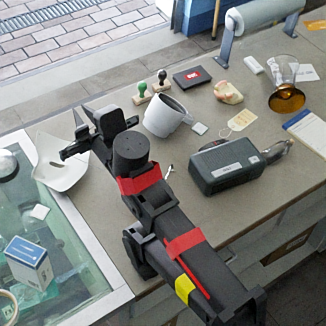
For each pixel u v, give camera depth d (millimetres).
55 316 1322
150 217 781
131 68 2803
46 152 1178
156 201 800
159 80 1336
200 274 734
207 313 766
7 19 3020
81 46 2901
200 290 752
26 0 3166
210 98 1355
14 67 2749
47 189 1141
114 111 809
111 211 1098
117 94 1341
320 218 1733
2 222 2106
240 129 1285
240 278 1892
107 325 1155
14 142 1209
